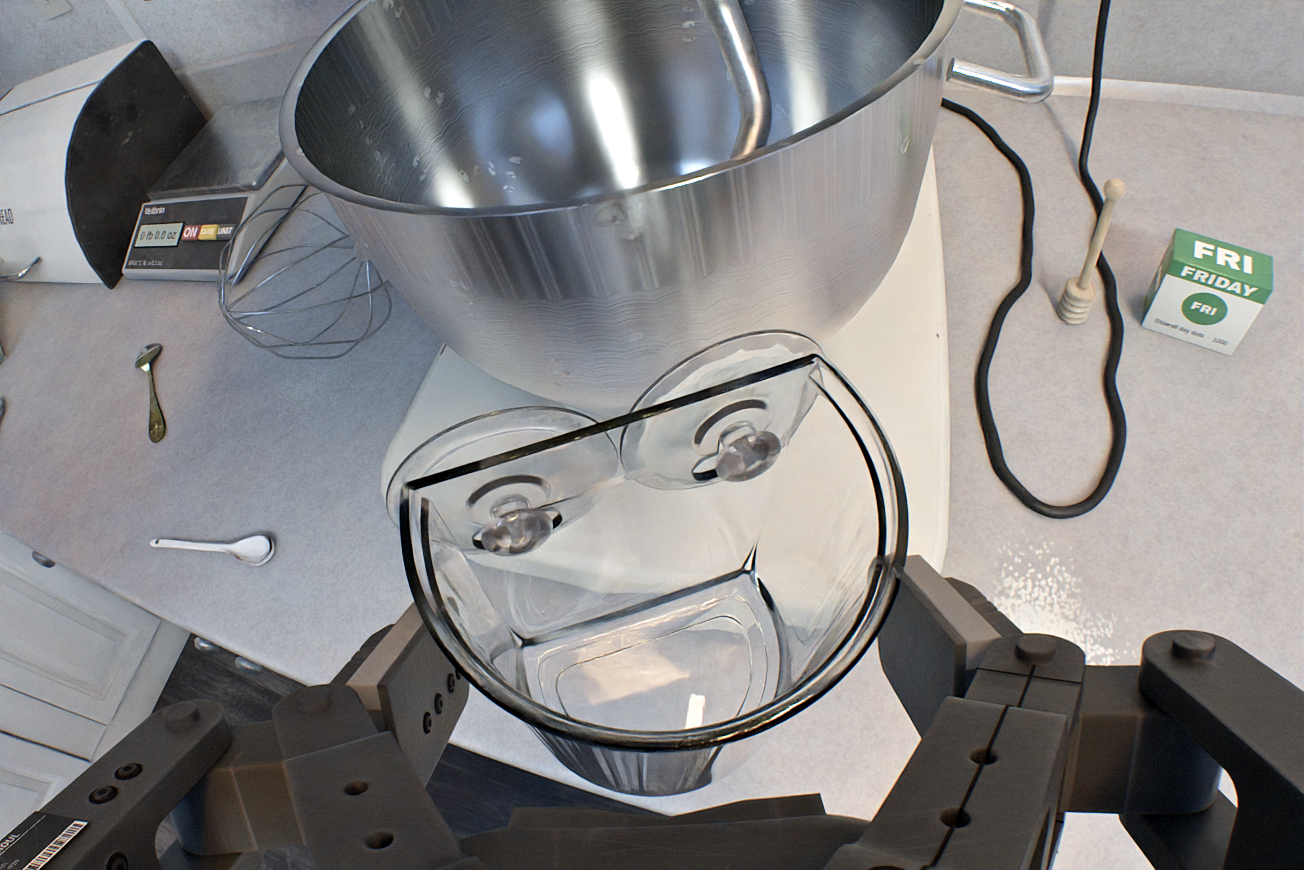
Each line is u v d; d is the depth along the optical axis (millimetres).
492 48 408
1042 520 338
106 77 756
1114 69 479
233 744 92
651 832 60
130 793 72
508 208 201
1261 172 398
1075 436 356
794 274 224
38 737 1224
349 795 63
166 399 645
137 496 580
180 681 1523
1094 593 306
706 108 425
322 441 547
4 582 1156
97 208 774
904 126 203
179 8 834
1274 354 328
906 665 102
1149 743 61
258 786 86
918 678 96
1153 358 361
